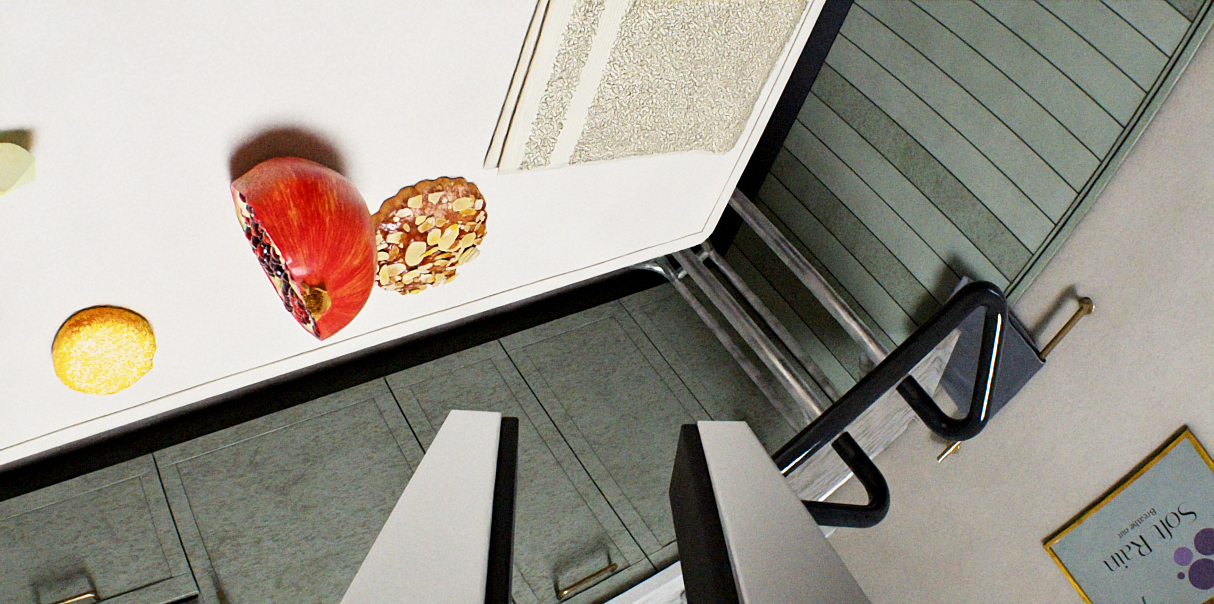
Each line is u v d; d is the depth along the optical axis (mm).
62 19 249
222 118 349
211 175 369
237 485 1425
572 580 1515
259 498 1423
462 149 478
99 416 437
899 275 1797
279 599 1291
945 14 1478
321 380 1748
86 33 263
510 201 546
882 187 1769
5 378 355
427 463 75
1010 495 1651
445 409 1721
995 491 1689
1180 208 1148
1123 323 1317
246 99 351
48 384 384
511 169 504
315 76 368
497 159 497
